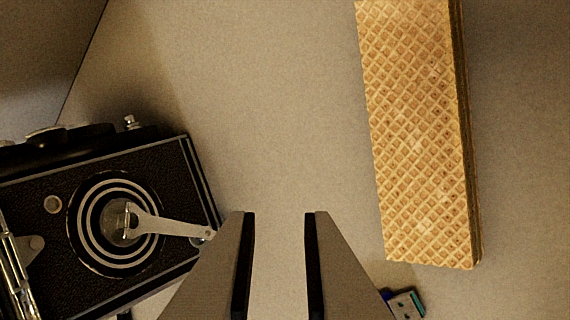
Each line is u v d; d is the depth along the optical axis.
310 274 0.093
